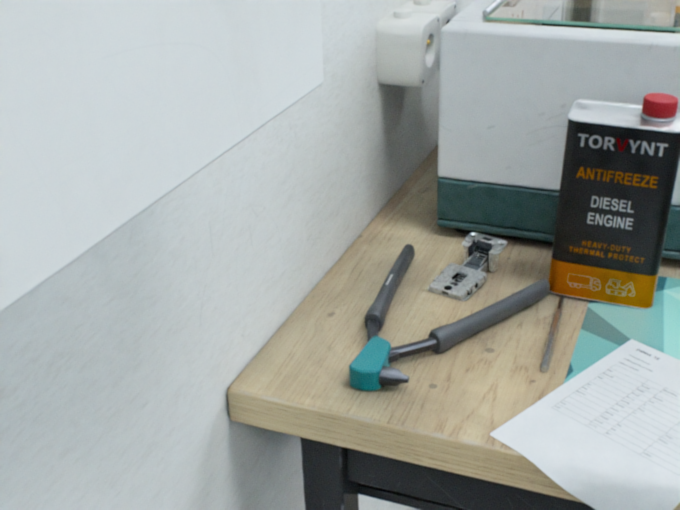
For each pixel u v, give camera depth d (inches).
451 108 40.16
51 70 13.63
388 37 42.05
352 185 42.16
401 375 31.93
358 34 40.08
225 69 18.56
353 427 31.18
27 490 23.11
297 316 36.99
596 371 32.80
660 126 33.66
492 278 39.34
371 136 43.63
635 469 28.03
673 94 36.36
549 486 29.14
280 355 34.46
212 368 31.69
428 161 51.89
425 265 40.60
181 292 28.92
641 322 35.71
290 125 34.80
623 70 36.69
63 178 14.26
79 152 14.54
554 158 39.38
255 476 36.56
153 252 27.04
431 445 30.23
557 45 37.24
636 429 29.79
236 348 33.23
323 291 38.77
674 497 27.36
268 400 32.14
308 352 34.59
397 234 43.51
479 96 39.43
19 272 13.62
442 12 44.09
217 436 32.83
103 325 25.19
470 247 39.98
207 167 29.31
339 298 38.20
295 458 40.43
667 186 34.10
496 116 39.54
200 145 18.06
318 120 37.28
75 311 23.90
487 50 38.42
